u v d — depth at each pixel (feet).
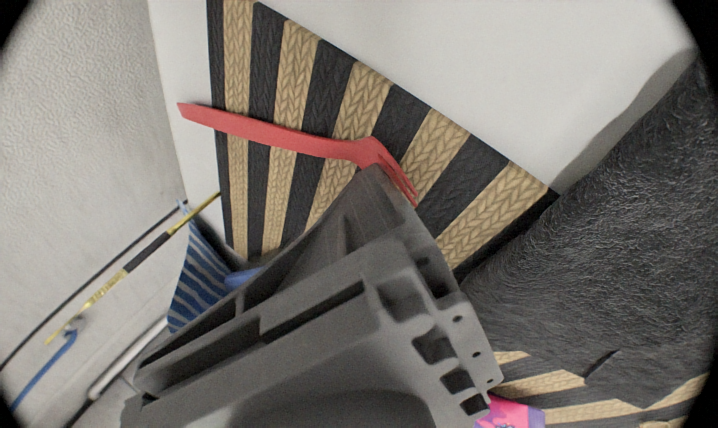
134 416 0.258
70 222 1.146
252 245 1.121
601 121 0.351
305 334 0.236
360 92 0.493
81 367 1.722
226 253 1.376
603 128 0.355
